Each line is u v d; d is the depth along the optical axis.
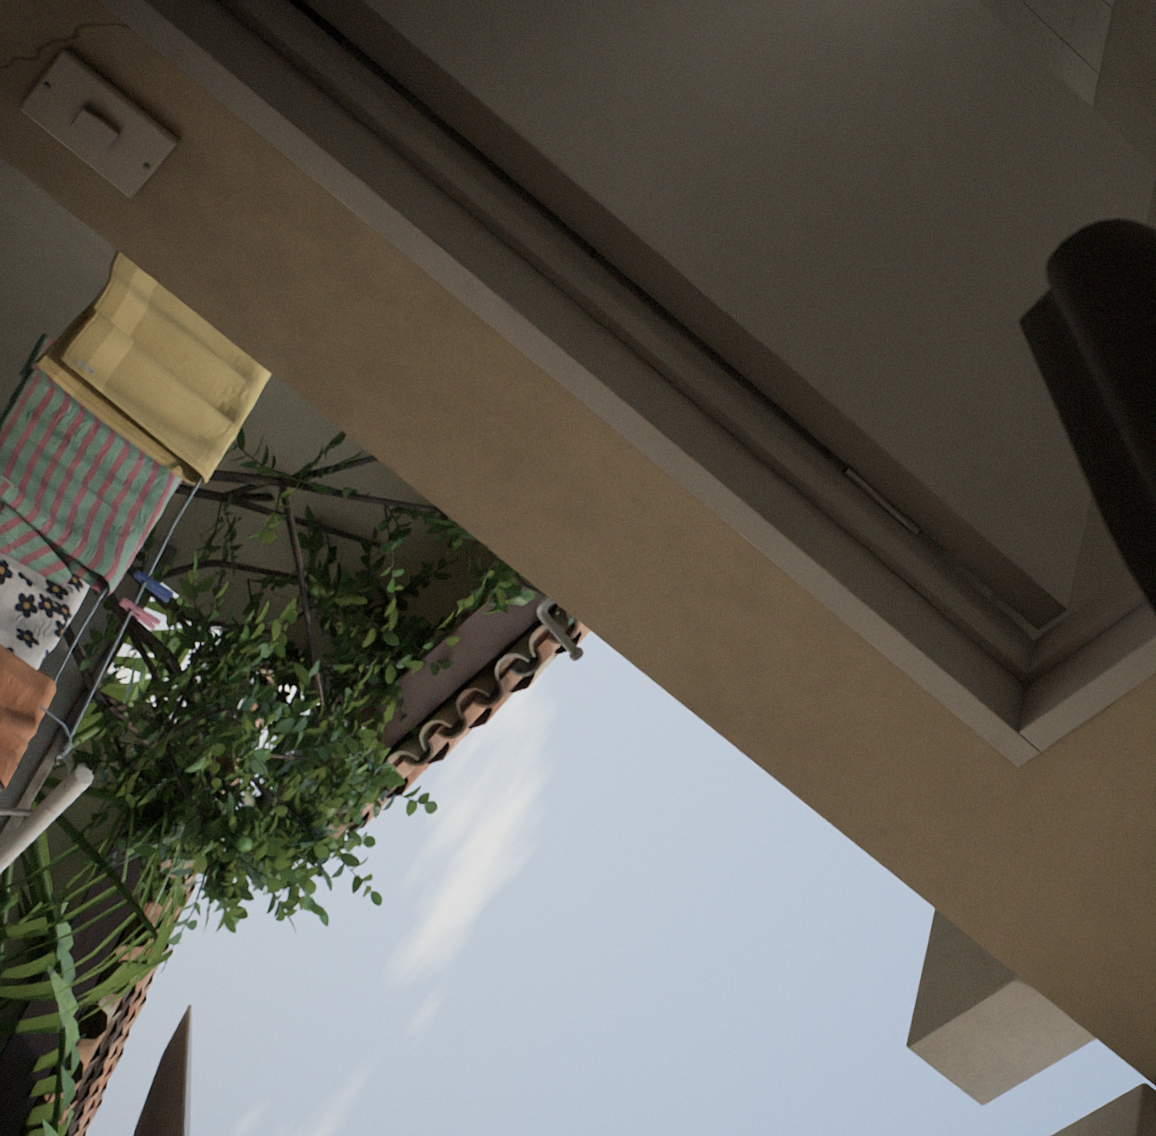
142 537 5.136
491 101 2.311
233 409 4.984
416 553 8.098
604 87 2.435
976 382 2.608
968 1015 2.885
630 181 2.390
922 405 2.525
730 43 2.615
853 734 2.493
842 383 2.455
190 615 6.927
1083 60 3.521
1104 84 3.548
